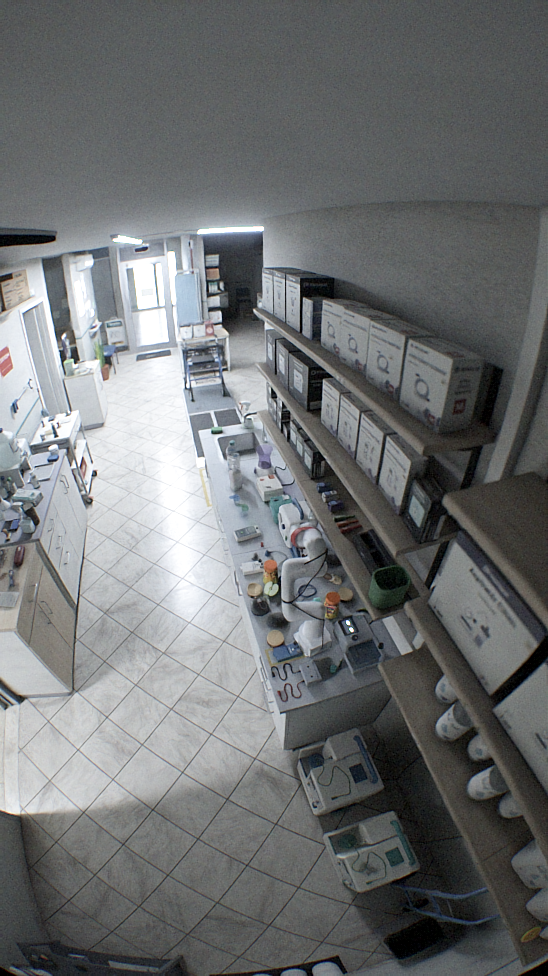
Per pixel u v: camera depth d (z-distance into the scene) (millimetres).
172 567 3162
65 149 292
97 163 396
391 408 971
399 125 282
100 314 10428
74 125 226
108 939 695
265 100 240
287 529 2021
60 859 1146
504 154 287
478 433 864
